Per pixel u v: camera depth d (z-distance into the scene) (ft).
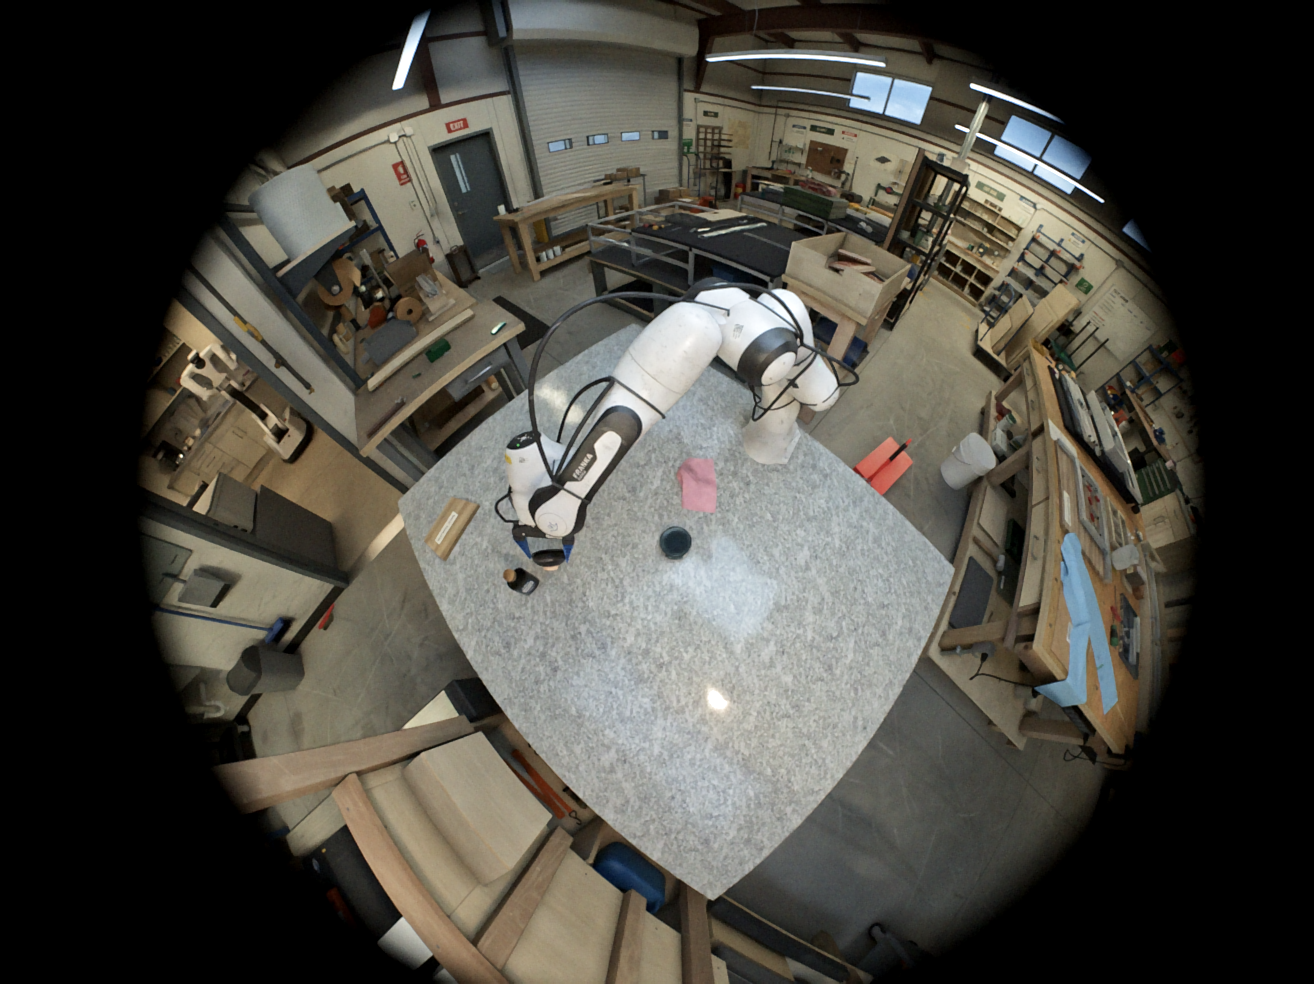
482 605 2.506
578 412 3.501
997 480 4.618
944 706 3.568
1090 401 3.110
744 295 1.322
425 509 2.947
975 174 6.843
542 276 10.079
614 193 8.849
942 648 3.438
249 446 5.331
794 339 1.296
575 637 2.422
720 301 1.314
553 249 9.557
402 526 5.282
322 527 4.825
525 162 8.351
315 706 3.172
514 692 2.164
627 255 7.036
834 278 3.578
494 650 2.324
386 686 3.739
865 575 2.619
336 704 3.325
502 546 2.776
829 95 8.432
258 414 4.803
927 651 3.504
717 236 5.347
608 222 11.089
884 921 1.627
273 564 2.755
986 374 8.074
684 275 6.313
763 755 1.937
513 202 9.644
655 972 0.698
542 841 1.505
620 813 1.698
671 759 1.950
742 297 1.306
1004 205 6.827
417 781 1.110
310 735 2.824
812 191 7.072
